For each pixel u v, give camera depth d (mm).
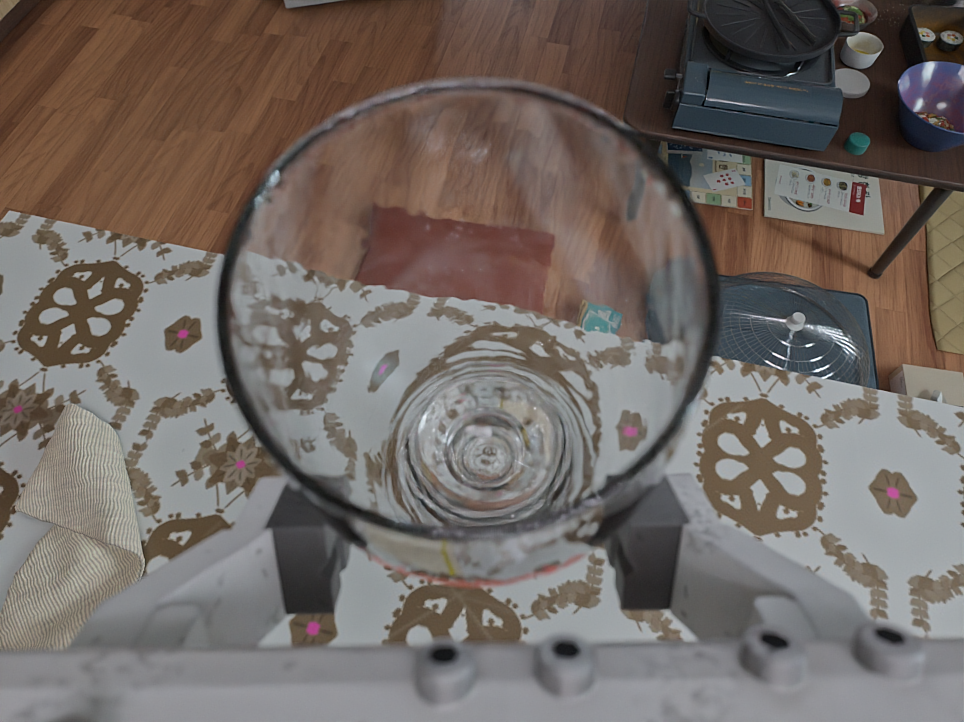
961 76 1156
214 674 63
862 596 439
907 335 1361
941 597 438
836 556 451
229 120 1681
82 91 1737
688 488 108
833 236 1489
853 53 1246
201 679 63
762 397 510
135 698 60
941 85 1173
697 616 100
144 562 440
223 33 1853
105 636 77
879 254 1463
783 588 85
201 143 1641
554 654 62
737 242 1482
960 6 1305
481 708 59
